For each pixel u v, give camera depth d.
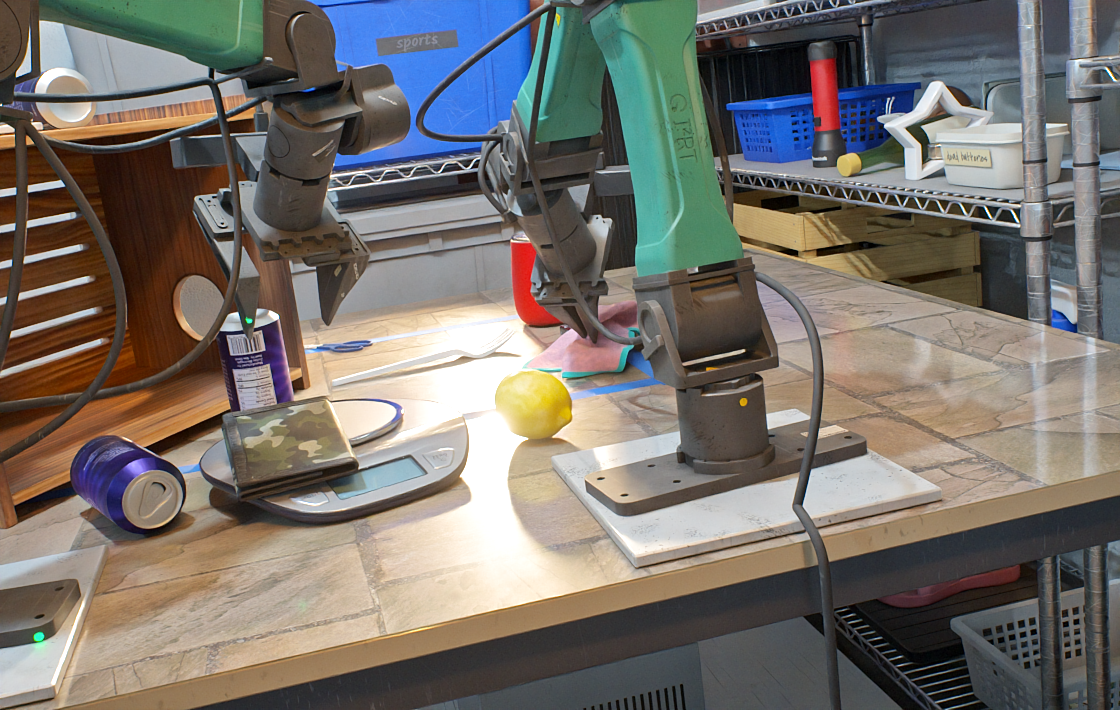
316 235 0.941
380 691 0.658
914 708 1.938
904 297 1.325
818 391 0.695
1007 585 1.970
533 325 1.416
